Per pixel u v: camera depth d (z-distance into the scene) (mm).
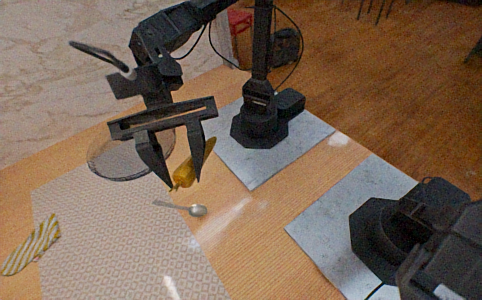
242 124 756
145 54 321
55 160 821
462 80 1988
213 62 1088
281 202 629
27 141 817
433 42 2414
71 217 665
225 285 515
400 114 1809
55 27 683
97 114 908
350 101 1964
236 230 592
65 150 849
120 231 622
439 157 1526
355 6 3190
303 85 2173
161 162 335
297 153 716
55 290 544
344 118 1843
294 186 656
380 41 2535
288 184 663
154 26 314
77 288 542
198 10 359
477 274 165
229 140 780
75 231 636
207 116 321
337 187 628
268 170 686
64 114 837
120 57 836
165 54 311
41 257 599
